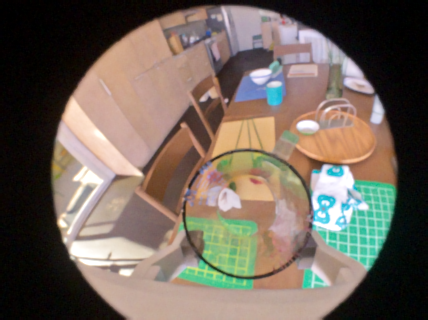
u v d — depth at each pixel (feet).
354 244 1.024
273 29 14.001
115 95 4.898
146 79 6.110
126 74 5.173
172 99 7.844
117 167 6.368
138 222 4.809
